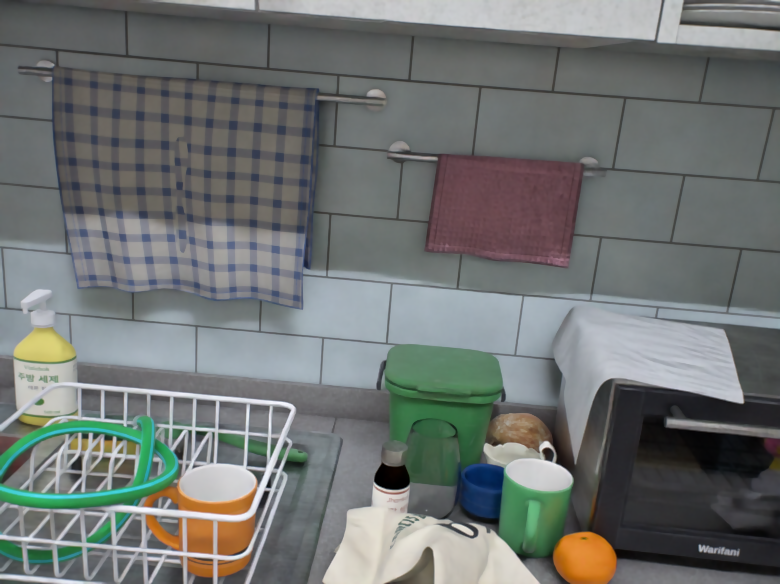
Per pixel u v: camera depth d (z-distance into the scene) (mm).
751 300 1191
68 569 870
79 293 1252
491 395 1033
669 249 1175
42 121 1174
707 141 1126
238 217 1143
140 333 1266
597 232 1174
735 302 1193
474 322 1227
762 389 904
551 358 1237
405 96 1132
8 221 1223
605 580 884
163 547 920
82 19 1127
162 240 1163
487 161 1096
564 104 1122
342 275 1217
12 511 968
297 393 1271
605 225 1170
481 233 1133
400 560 798
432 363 1090
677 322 1129
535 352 1236
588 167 1095
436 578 746
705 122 1119
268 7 811
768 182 1138
